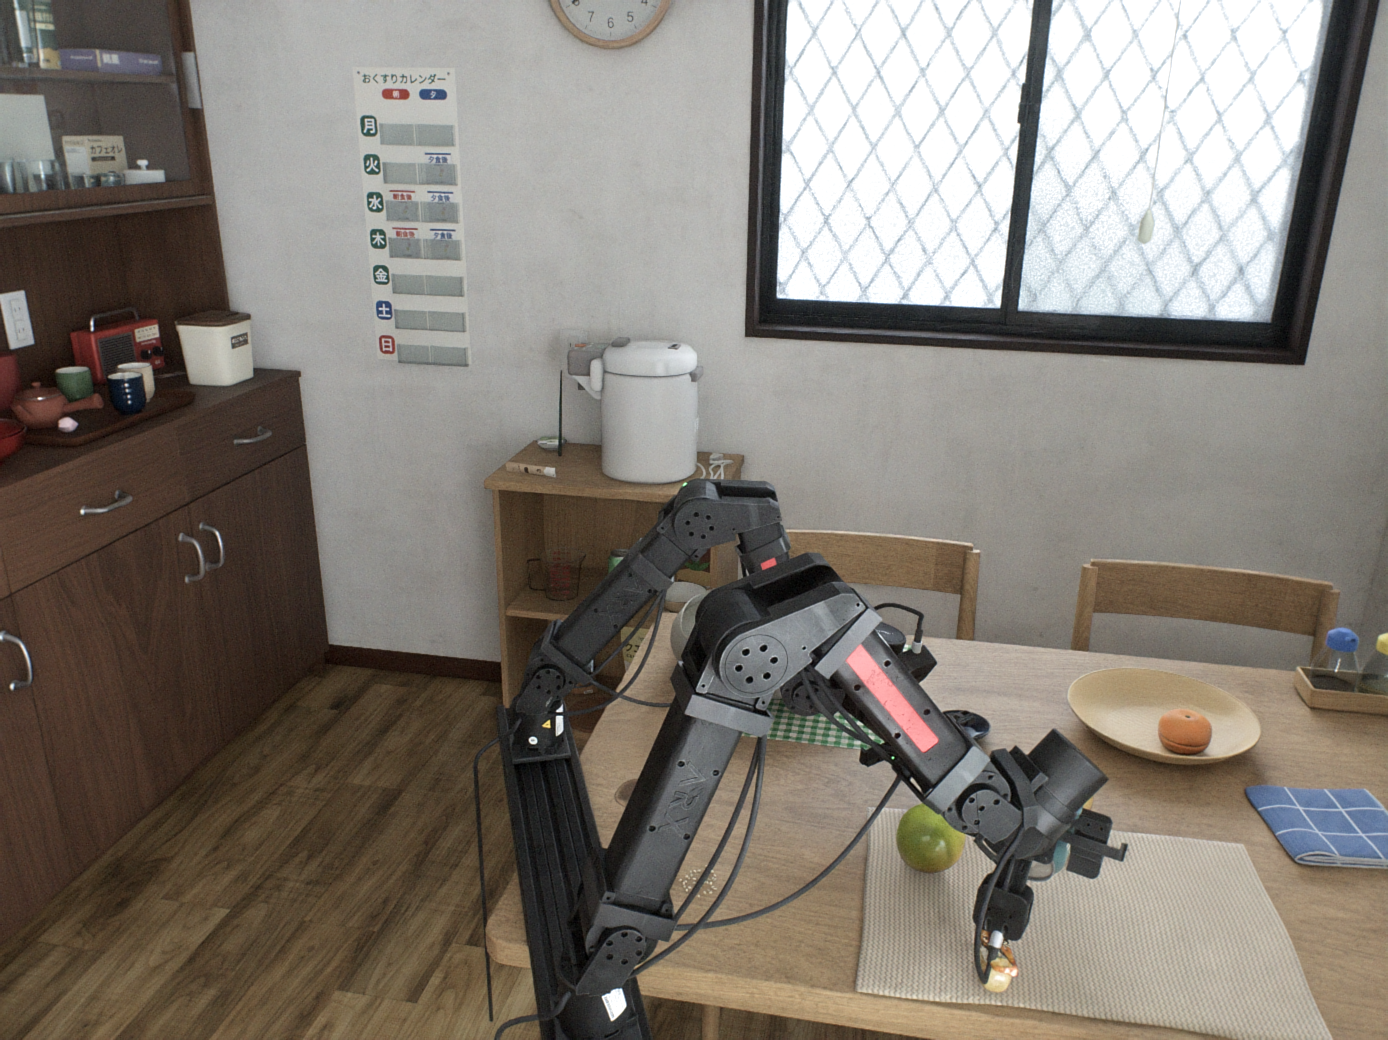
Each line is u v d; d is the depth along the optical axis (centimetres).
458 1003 194.8
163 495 232.6
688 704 83.3
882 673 86.7
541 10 244.7
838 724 97.9
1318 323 236.9
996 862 96.7
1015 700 156.6
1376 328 235.2
